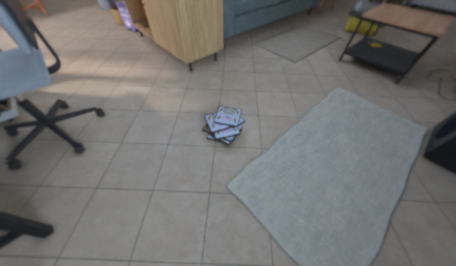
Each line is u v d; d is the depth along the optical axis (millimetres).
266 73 1706
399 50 1847
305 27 2513
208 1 1355
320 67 1808
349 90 1561
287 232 812
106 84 1521
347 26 2425
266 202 900
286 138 1175
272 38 2232
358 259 752
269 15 2154
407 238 816
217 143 1142
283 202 903
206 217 851
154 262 733
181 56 1545
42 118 1043
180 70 1699
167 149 1101
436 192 965
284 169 1027
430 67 1871
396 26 1449
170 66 1741
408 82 1671
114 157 1053
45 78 802
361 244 790
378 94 1534
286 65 1816
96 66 1704
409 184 992
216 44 1651
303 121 1283
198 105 1377
